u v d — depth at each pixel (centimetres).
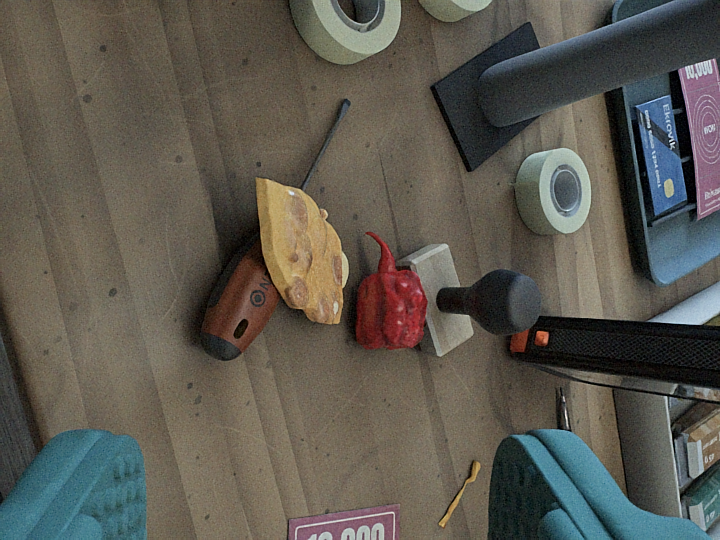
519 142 39.7
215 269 27.4
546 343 35.7
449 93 35.4
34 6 23.2
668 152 48.4
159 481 26.0
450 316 33.2
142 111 25.5
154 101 25.8
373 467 32.7
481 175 37.6
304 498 30.2
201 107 27.0
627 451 46.2
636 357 31.2
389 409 33.3
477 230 37.4
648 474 45.3
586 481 7.6
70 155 23.9
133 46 25.3
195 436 26.9
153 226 25.8
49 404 23.5
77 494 7.1
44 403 23.4
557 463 8.1
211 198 27.3
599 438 45.0
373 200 32.7
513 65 35.1
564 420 41.6
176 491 26.4
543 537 7.0
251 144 28.5
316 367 30.6
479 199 37.5
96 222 24.5
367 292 30.5
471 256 37.1
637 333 31.7
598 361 32.9
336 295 29.7
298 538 29.8
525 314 28.4
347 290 31.7
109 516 7.9
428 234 35.0
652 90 48.6
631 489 46.8
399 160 33.7
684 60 29.0
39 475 7.3
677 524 6.8
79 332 24.1
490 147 37.5
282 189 25.3
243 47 28.2
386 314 29.5
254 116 28.6
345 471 31.6
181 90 26.5
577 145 43.4
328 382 31.0
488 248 37.9
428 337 32.9
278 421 29.3
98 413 24.5
